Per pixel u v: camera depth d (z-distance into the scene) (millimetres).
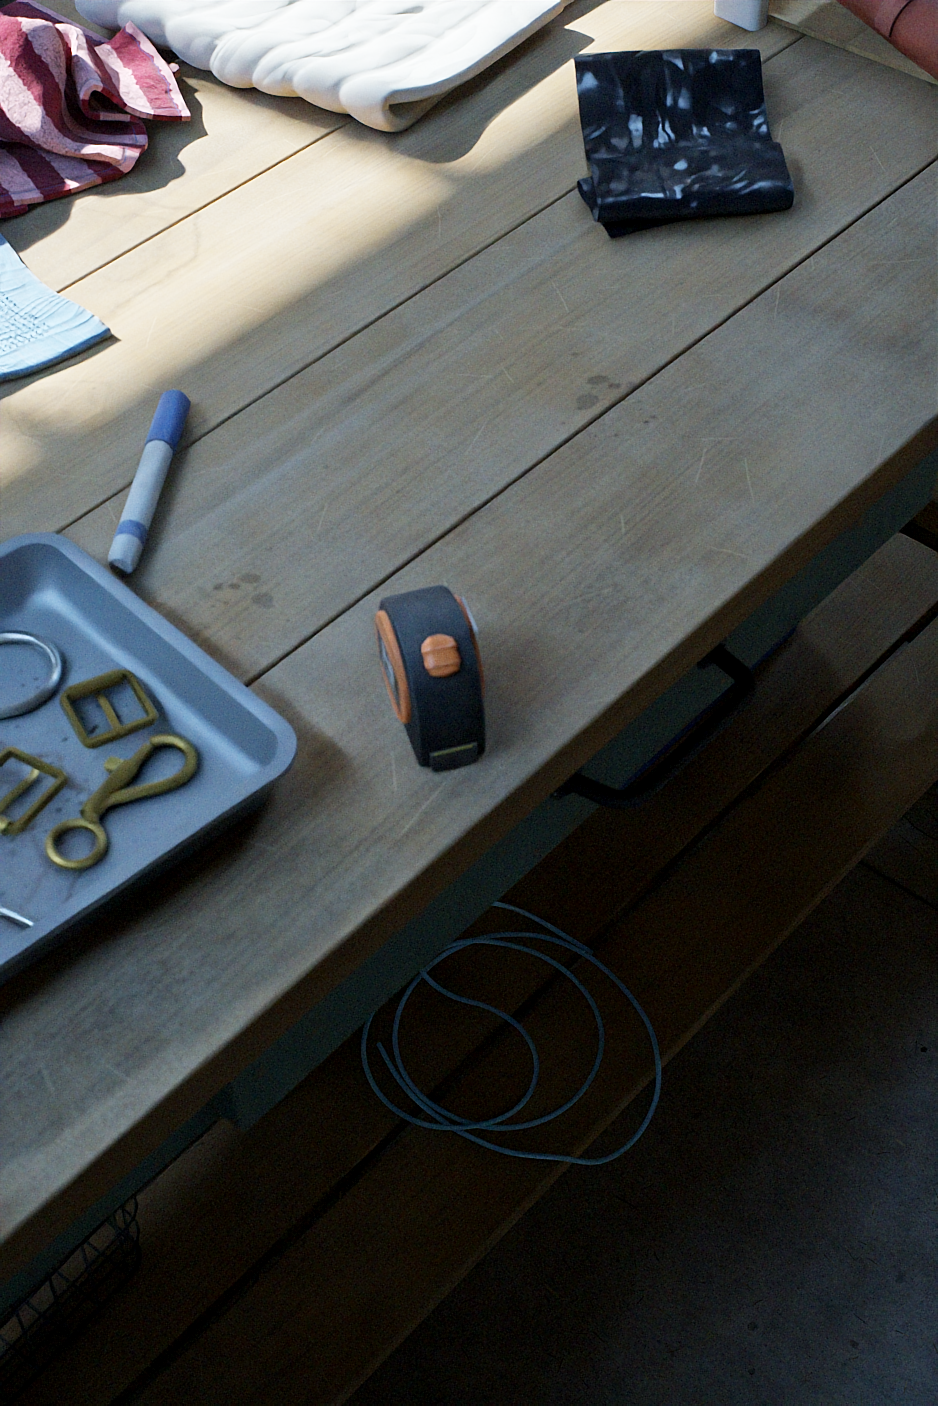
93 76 1206
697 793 1580
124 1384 1254
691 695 1054
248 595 948
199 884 828
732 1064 1673
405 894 830
